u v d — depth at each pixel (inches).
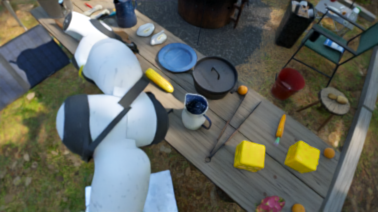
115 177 11.35
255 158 29.36
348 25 83.81
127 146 13.04
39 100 67.11
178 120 35.56
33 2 94.86
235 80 35.60
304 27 81.20
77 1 50.31
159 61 40.99
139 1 101.76
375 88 82.87
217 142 33.39
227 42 91.93
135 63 14.48
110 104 12.90
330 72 89.72
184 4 89.40
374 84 84.13
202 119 32.48
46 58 71.36
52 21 45.54
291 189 31.27
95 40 22.39
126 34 41.50
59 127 11.57
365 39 66.99
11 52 64.31
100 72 13.45
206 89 33.14
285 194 30.78
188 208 55.25
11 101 65.04
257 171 32.29
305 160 29.77
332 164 34.15
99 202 11.85
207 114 36.79
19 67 66.13
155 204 30.36
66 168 56.91
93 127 11.84
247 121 36.90
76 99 11.94
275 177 32.01
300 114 75.62
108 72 13.31
